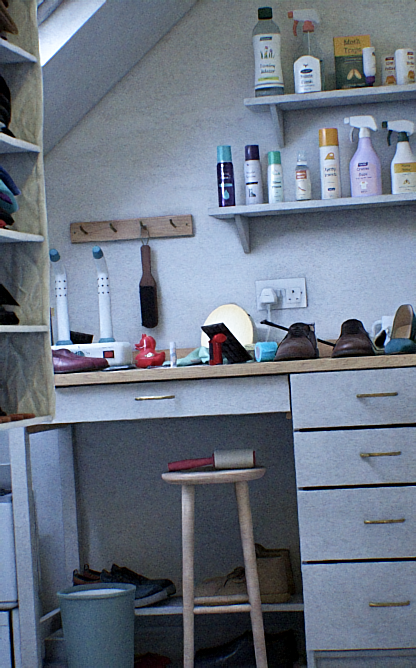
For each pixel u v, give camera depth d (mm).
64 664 4911
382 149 4771
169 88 4892
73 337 4777
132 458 4918
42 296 2884
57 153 4959
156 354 4532
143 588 4688
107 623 4431
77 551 4883
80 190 4945
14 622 4635
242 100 4850
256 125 4842
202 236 4874
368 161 4661
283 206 4656
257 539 4847
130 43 4719
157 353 4538
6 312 2743
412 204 4747
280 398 4306
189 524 4368
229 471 4373
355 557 4252
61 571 4962
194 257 4879
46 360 2881
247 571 4368
